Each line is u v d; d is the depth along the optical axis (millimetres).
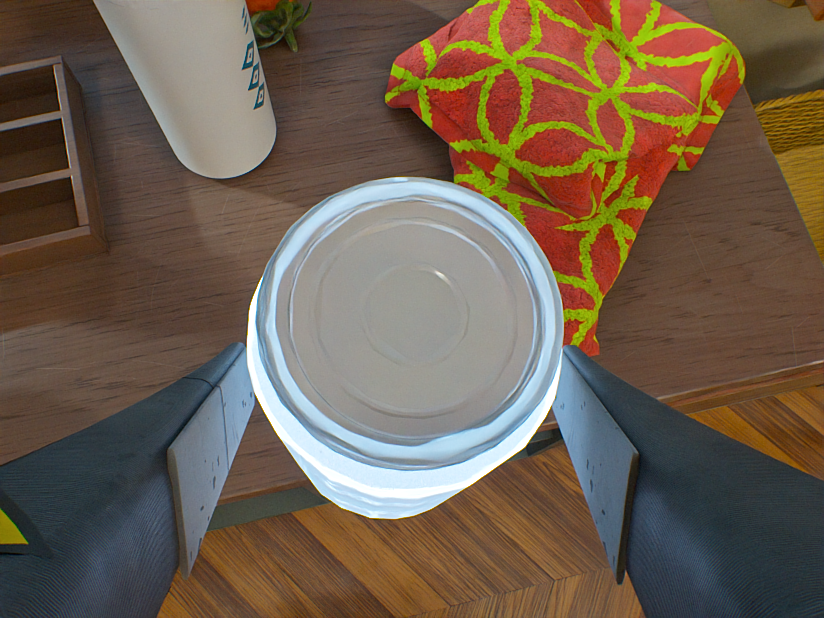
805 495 83
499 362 127
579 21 441
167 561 98
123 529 84
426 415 123
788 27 897
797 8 861
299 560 1211
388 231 133
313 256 131
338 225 133
